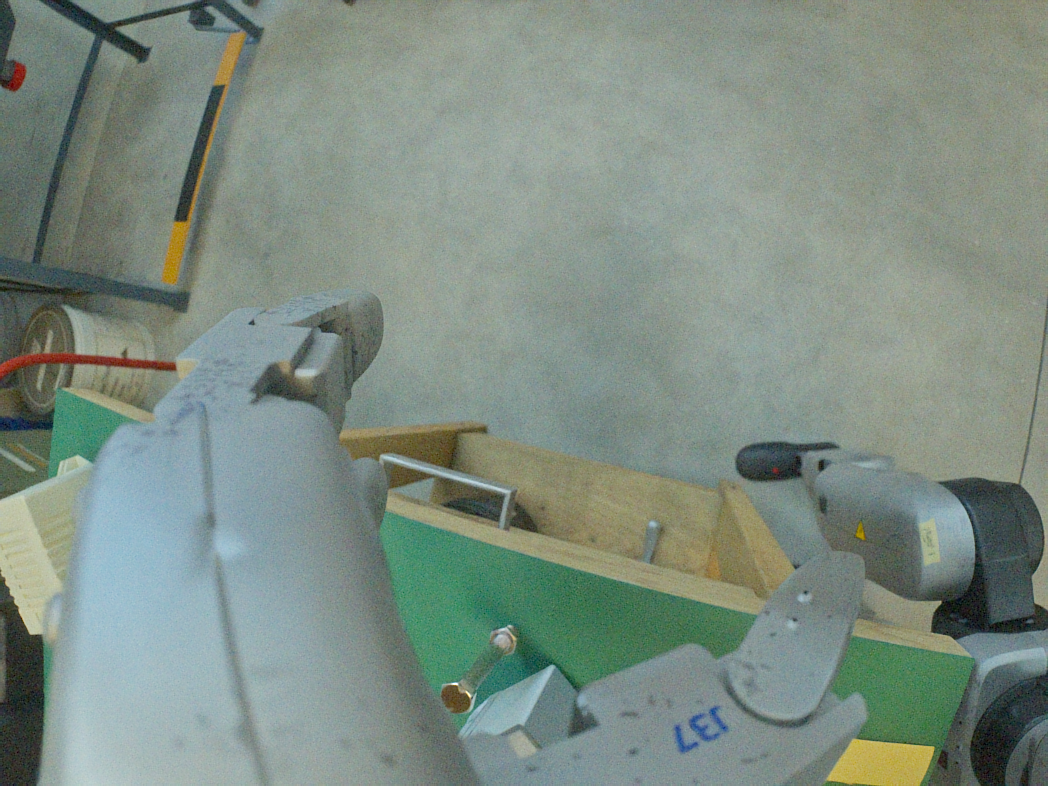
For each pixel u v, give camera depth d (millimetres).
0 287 1063
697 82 1086
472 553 271
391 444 798
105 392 1324
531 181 1176
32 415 1592
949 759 289
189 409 73
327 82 1340
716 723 65
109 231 1564
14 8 1239
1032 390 886
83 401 360
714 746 62
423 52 1265
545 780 57
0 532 273
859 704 67
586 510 958
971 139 927
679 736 63
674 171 1094
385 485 178
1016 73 897
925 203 955
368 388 1263
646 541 893
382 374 1255
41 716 475
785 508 1014
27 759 463
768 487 1025
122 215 1548
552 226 1160
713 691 70
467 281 1207
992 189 915
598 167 1137
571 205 1150
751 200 1051
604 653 251
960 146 934
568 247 1149
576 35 1161
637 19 1124
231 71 1336
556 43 1173
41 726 476
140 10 1598
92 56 1415
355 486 69
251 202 1388
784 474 980
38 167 1436
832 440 995
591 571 260
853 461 647
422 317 1233
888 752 211
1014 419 895
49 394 1210
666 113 1102
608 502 948
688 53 1092
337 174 1314
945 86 941
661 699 69
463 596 271
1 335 1221
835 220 1005
